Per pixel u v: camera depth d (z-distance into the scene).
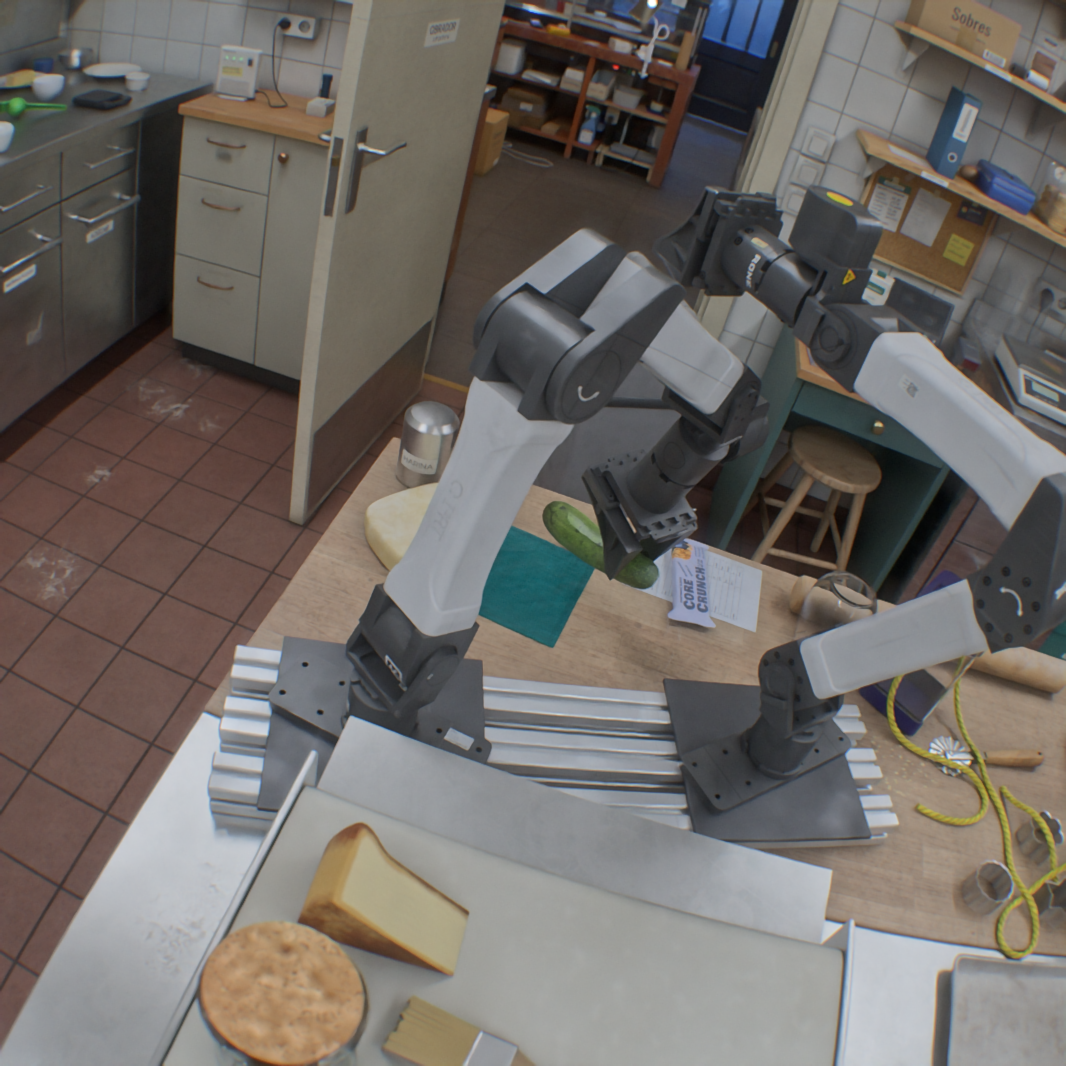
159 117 2.305
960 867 0.833
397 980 0.511
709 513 2.839
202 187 2.381
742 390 0.770
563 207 4.856
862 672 0.702
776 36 7.468
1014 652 1.076
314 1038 0.352
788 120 2.194
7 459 2.238
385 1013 0.490
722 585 1.120
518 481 0.634
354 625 0.924
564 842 0.666
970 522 2.091
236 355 2.697
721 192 0.742
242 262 2.498
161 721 1.759
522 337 0.578
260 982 0.368
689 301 4.196
